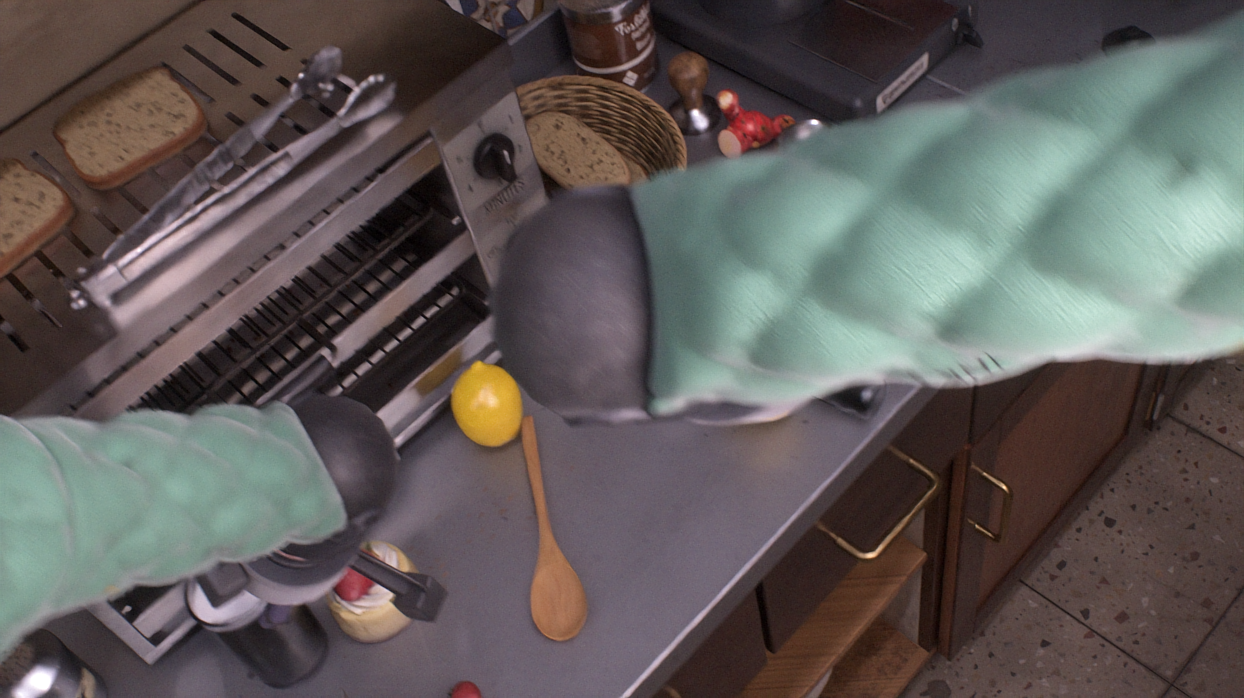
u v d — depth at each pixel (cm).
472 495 108.8
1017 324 29.0
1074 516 194.6
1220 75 25.6
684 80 127.2
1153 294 27.1
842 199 31.3
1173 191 25.9
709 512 103.6
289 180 89.6
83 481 44.7
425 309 118.9
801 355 32.9
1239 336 27.6
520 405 109.3
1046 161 27.7
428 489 110.0
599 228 38.0
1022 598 187.8
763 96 134.0
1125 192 26.4
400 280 121.9
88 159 93.2
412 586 78.7
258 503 54.7
